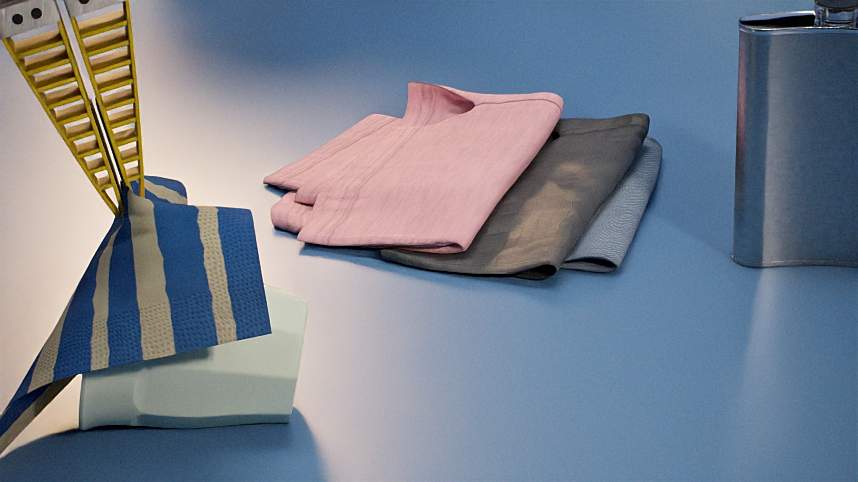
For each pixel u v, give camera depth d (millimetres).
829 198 1112
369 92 1386
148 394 951
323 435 975
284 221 1185
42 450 970
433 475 940
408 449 962
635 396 1001
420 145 1237
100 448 970
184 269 915
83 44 934
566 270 1130
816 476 930
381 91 1387
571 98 1366
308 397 1009
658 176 1244
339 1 1563
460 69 1421
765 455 948
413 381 1021
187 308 911
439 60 1439
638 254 1146
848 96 1089
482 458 952
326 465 951
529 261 1113
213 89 1399
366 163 1228
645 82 1389
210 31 1508
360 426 982
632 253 1147
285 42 1482
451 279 1124
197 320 909
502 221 1151
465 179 1167
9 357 1055
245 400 960
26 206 1229
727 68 1409
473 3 1550
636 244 1158
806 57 1083
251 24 1520
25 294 1121
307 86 1399
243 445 969
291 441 971
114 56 946
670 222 1183
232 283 909
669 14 1515
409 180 1182
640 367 1027
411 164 1206
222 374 949
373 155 1240
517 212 1155
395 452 959
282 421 981
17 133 1336
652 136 1302
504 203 1168
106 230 1194
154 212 930
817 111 1094
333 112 1354
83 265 1152
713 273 1122
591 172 1185
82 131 942
